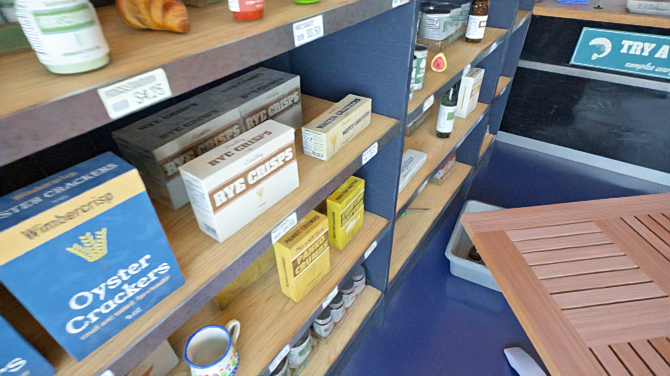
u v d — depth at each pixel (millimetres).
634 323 672
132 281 447
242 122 714
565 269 775
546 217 905
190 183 534
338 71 937
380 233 1065
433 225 1635
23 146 281
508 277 762
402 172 1255
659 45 1845
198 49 397
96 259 399
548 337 654
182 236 595
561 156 2447
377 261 1260
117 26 490
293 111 840
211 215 547
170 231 605
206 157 550
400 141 938
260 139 590
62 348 445
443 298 1590
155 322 470
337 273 956
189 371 760
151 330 458
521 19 1655
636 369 606
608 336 653
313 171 734
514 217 908
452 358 1377
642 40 1872
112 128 684
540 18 2077
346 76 930
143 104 347
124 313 455
